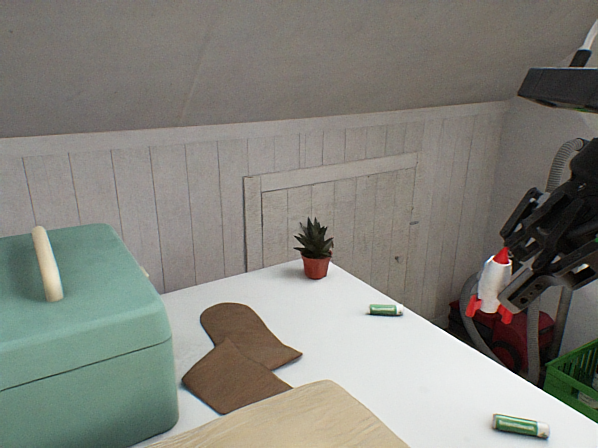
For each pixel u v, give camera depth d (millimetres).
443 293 2167
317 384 509
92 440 442
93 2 820
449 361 597
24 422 405
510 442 477
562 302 1773
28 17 807
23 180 1137
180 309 709
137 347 436
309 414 469
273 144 1461
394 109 1663
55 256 544
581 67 368
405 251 1921
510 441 479
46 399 408
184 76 1087
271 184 1484
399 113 1681
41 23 826
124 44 934
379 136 1682
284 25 1039
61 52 901
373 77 1393
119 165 1240
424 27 1241
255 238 1513
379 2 1080
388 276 1913
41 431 415
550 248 404
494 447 471
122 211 1279
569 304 1771
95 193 1229
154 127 1245
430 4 1156
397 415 509
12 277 495
